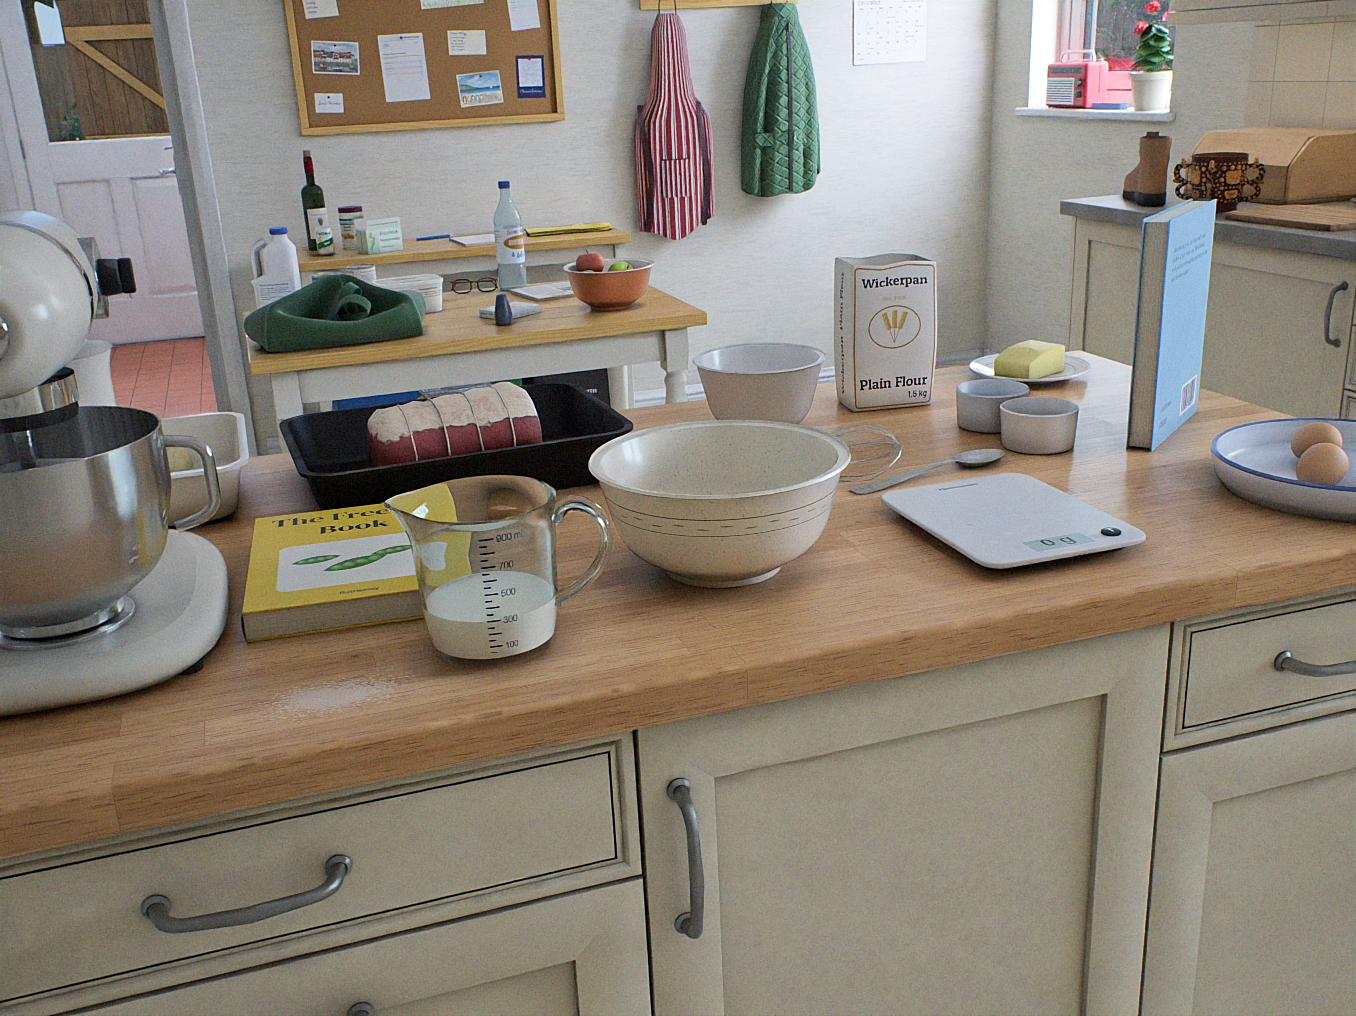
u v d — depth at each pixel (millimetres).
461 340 3087
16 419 968
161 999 964
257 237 4427
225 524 1389
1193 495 1331
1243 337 3219
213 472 1063
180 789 899
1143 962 1288
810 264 5093
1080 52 4616
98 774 900
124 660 1000
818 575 1176
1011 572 1162
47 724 974
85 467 953
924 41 4960
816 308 5158
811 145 4833
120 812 890
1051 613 1092
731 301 5036
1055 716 1164
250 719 965
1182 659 1185
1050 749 1174
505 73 4509
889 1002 1204
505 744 967
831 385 1836
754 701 1025
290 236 4459
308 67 4308
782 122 4757
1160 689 1183
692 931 1058
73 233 1129
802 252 5067
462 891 1019
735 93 4796
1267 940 1343
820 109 4916
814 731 1076
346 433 1581
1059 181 4791
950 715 1116
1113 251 3648
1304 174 3373
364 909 996
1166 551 1191
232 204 4372
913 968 1201
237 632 1117
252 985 984
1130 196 3674
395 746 940
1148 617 1126
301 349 3046
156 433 1021
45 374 944
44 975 931
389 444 1428
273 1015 997
